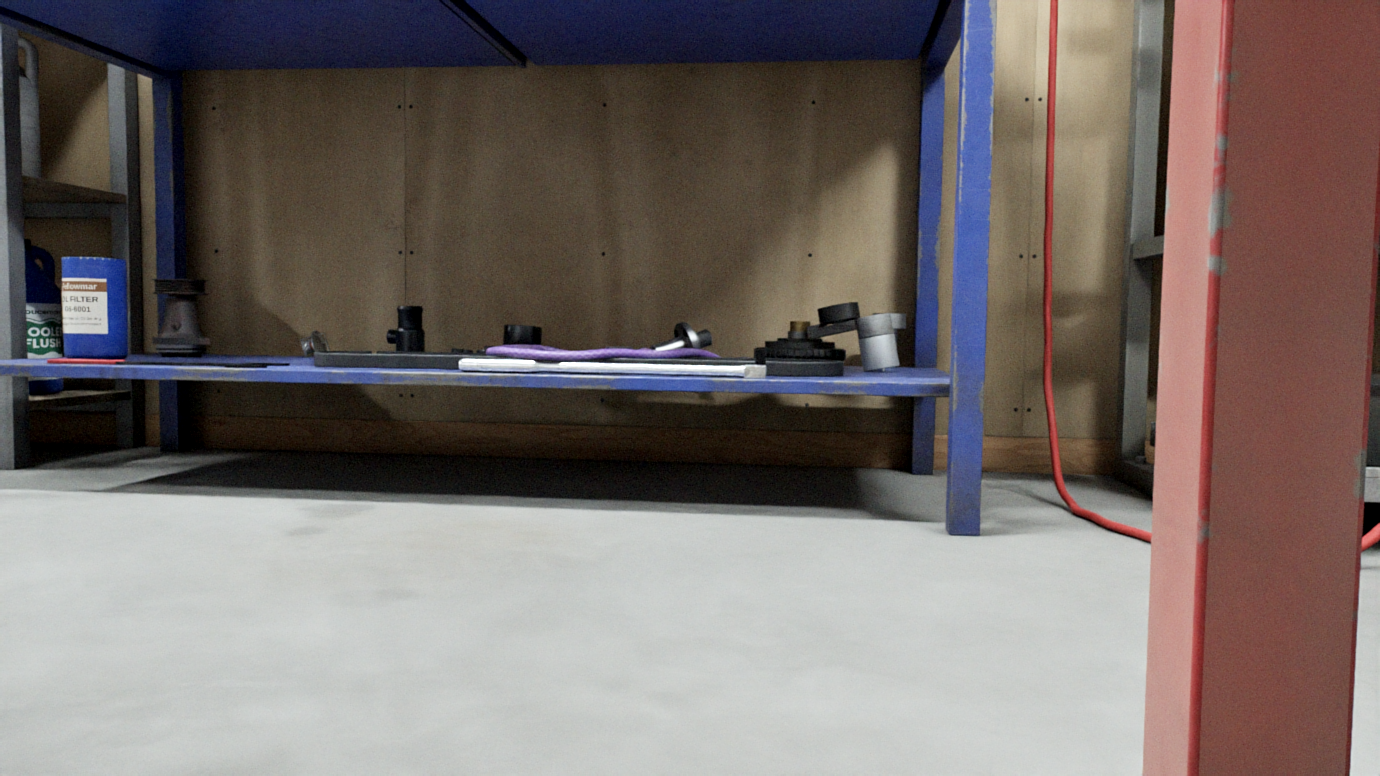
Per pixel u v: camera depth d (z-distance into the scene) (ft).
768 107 6.451
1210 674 0.795
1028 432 6.380
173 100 6.692
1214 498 0.787
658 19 5.258
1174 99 0.869
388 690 2.514
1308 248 0.768
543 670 2.670
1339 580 0.780
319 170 6.830
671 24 5.343
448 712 2.379
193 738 2.219
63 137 7.034
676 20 5.271
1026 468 6.388
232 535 4.261
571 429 6.723
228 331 6.977
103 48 6.041
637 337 6.641
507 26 5.425
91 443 7.141
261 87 6.843
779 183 6.471
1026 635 3.033
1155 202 6.208
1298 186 0.766
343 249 6.844
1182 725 0.819
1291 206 0.768
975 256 4.369
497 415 6.786
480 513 4.808
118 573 3.617
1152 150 5.947
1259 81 0.765
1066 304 6.306
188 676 2.597
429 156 6.734
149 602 3.258
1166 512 0.865
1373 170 0.759
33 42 7.018
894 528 4.591
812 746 2.215
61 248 7.086
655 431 6.657
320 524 4.507
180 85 6.761
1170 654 0.849
